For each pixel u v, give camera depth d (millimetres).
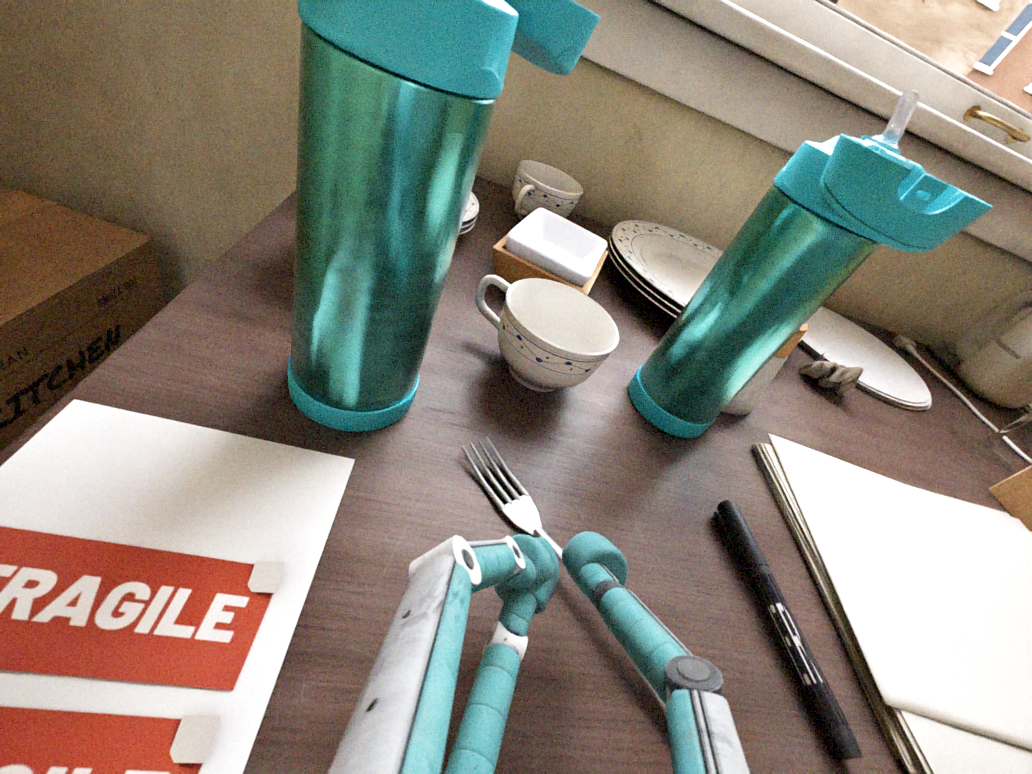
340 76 146
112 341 627
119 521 186
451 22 138
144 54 568
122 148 640
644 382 363
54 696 146
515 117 610
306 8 144
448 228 195
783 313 285
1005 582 354
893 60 636
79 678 150
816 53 519
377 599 199
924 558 340
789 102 583
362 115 151
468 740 135
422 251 192
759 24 501
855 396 547
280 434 241
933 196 187
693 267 617
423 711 71
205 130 624
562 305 362
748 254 284
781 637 251
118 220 709
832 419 481
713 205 686
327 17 139
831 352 600
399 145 158
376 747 64
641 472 318
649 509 295
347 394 237
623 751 191
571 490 283
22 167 659
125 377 233
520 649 165
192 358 255
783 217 264
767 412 443
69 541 175
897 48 628
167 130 624
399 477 247
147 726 147
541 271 408
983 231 695
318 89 153
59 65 577
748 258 284
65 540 175
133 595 170
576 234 491
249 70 578
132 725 146
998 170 603
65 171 662
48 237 573
